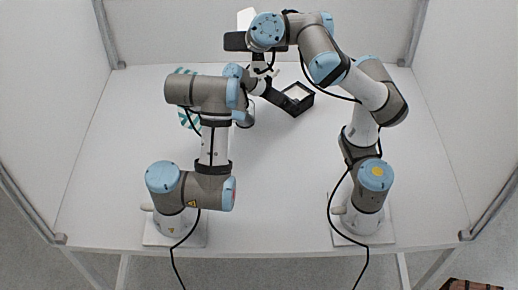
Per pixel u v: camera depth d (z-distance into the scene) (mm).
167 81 896
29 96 954
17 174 894
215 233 1068
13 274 1749
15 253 1834
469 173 1078
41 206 1010
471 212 1056
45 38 1023
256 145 1282
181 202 935
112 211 1116
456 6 1105
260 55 856
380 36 1482
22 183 917
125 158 1254
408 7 1377
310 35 684
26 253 1839
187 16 1428
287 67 1557
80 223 1086
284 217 1099
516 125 826
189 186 922
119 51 1542
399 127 1326
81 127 1296
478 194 1018
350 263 1813
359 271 1783
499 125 907
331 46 658
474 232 980
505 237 1842
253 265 1823
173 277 1782
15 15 853
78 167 1230
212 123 885
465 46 1075
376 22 1435
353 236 1034
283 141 1292
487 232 1875
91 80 1374
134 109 1411
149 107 1416
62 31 1126
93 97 1397
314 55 652
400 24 1436
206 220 1078
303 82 1493
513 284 1651
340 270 1791
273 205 1127
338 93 1448
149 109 1408
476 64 1016
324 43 660
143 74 1550
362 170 927
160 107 1414
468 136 1085
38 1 960
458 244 1025
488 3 909
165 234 1039
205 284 1759
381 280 1744
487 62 952
